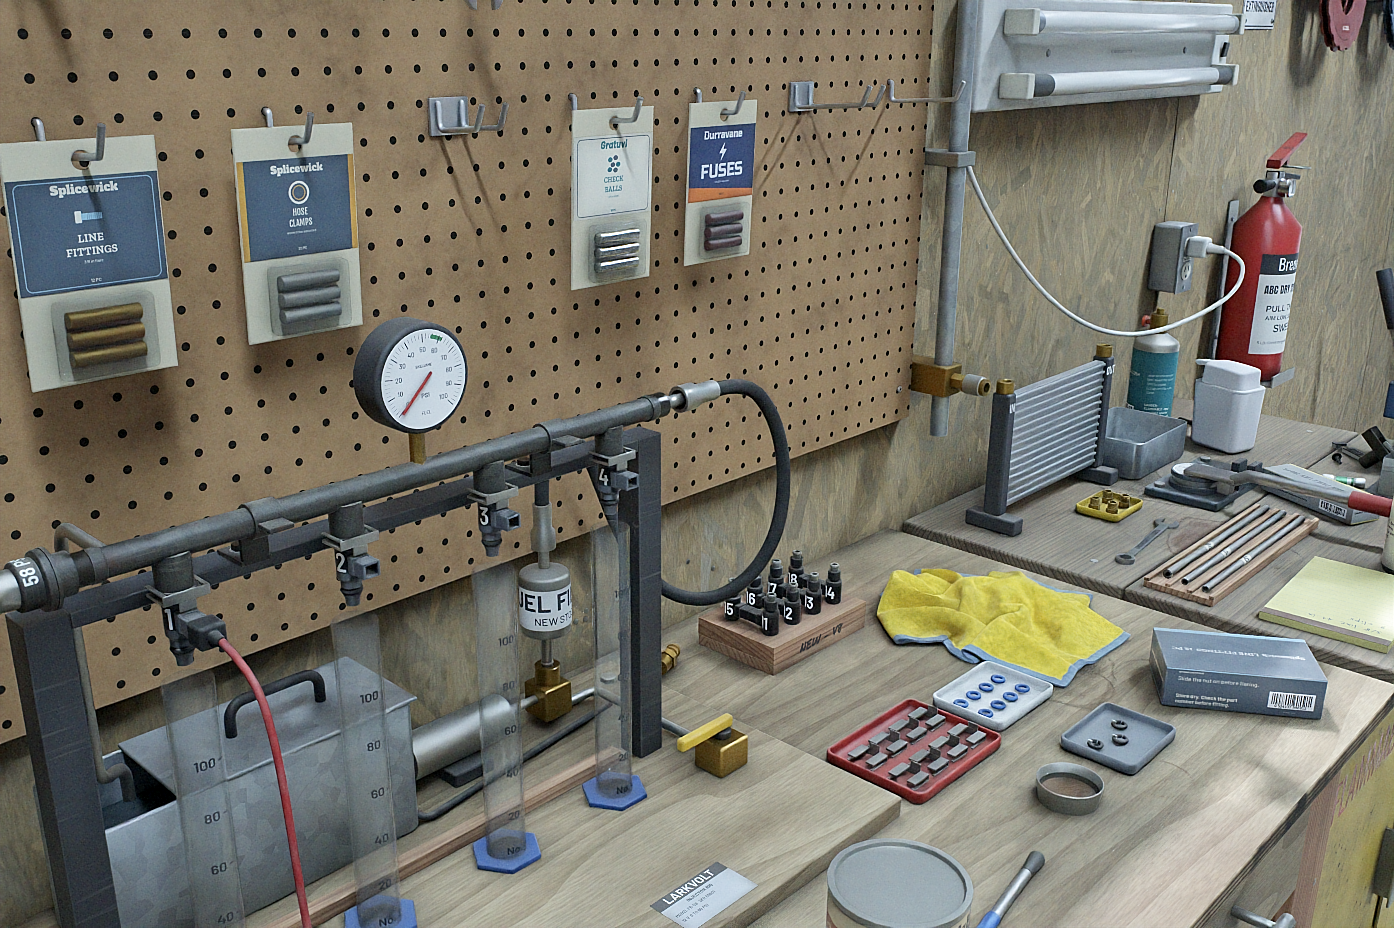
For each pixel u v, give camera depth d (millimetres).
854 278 1427
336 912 889
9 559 827
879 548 1568
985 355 1718
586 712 1156
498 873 936
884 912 796
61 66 784
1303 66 2314
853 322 1444
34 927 877
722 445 1325
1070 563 1527
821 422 1443
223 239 884
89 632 877
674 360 1244
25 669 692
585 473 1190
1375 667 1288
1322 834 1274
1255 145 2234
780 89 1267
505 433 1108
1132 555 1534
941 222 1569
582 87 1085
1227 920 1075
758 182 1275
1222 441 1915
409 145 975
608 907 900
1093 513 1665
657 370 1229
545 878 931
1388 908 1778
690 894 914
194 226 867
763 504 1435
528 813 1007
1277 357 2212
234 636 960
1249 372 1884
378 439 1014
